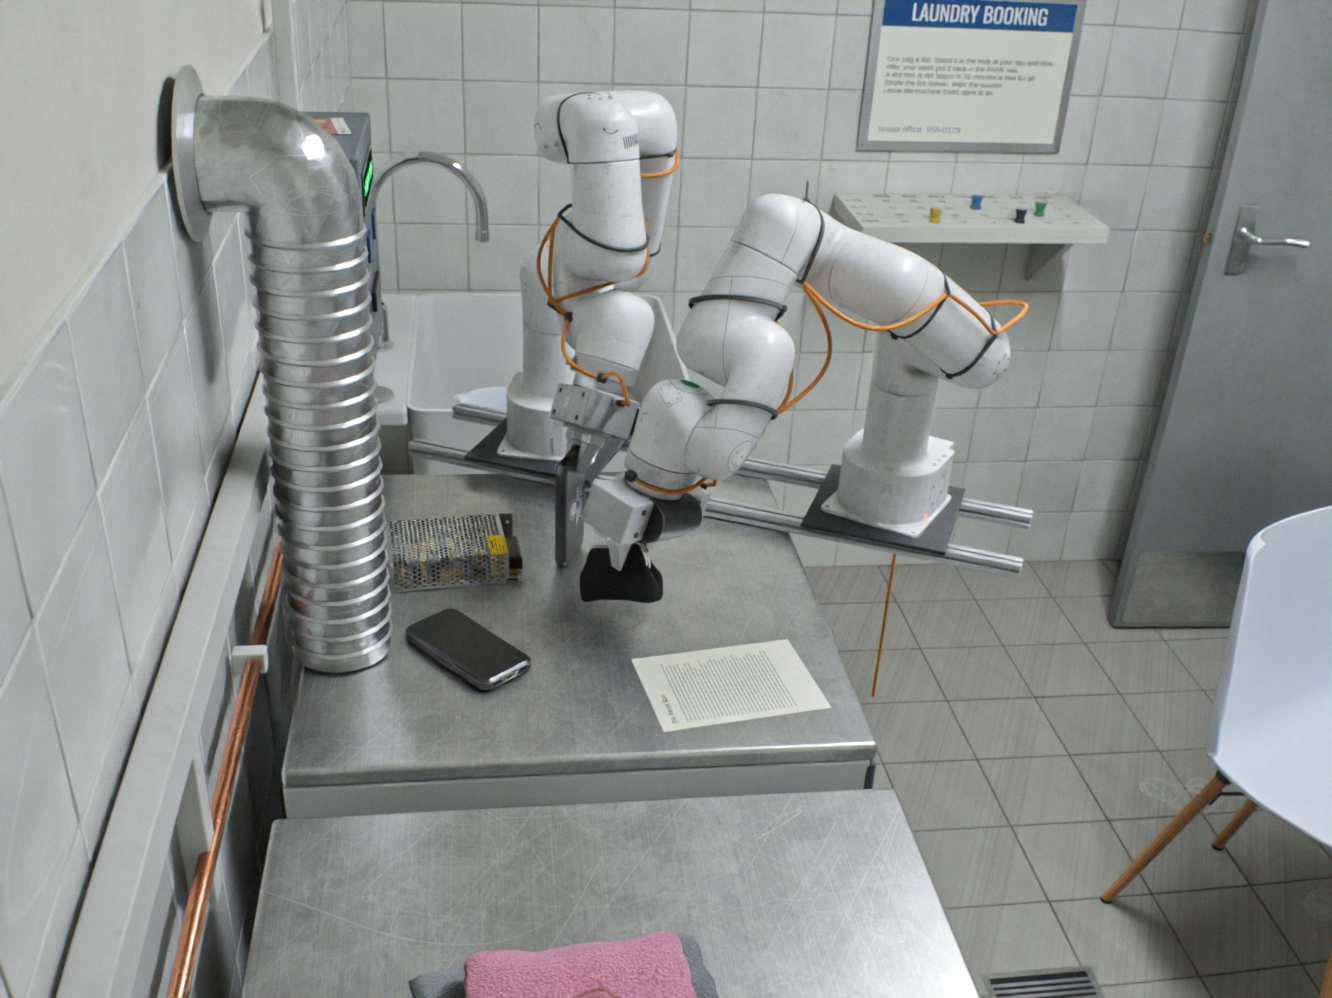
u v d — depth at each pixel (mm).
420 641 1414
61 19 821
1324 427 3032
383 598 1378
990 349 1462
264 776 1493
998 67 2862
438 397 2768
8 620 700
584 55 2753
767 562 1616
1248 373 2947
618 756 1288
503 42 2720
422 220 2879
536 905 1113
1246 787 2080
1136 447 3405
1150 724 2948
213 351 1260
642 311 1536
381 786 1266
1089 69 2901
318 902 1105
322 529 1289
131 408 962
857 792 1257
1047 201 2968
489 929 1088
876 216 2820
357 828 1183
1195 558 3184
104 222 923
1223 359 2925
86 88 880
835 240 1384
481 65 2736
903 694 2999
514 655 1396
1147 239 3120
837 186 2960
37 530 751
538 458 1765
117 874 814
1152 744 2886
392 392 2242
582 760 1283
